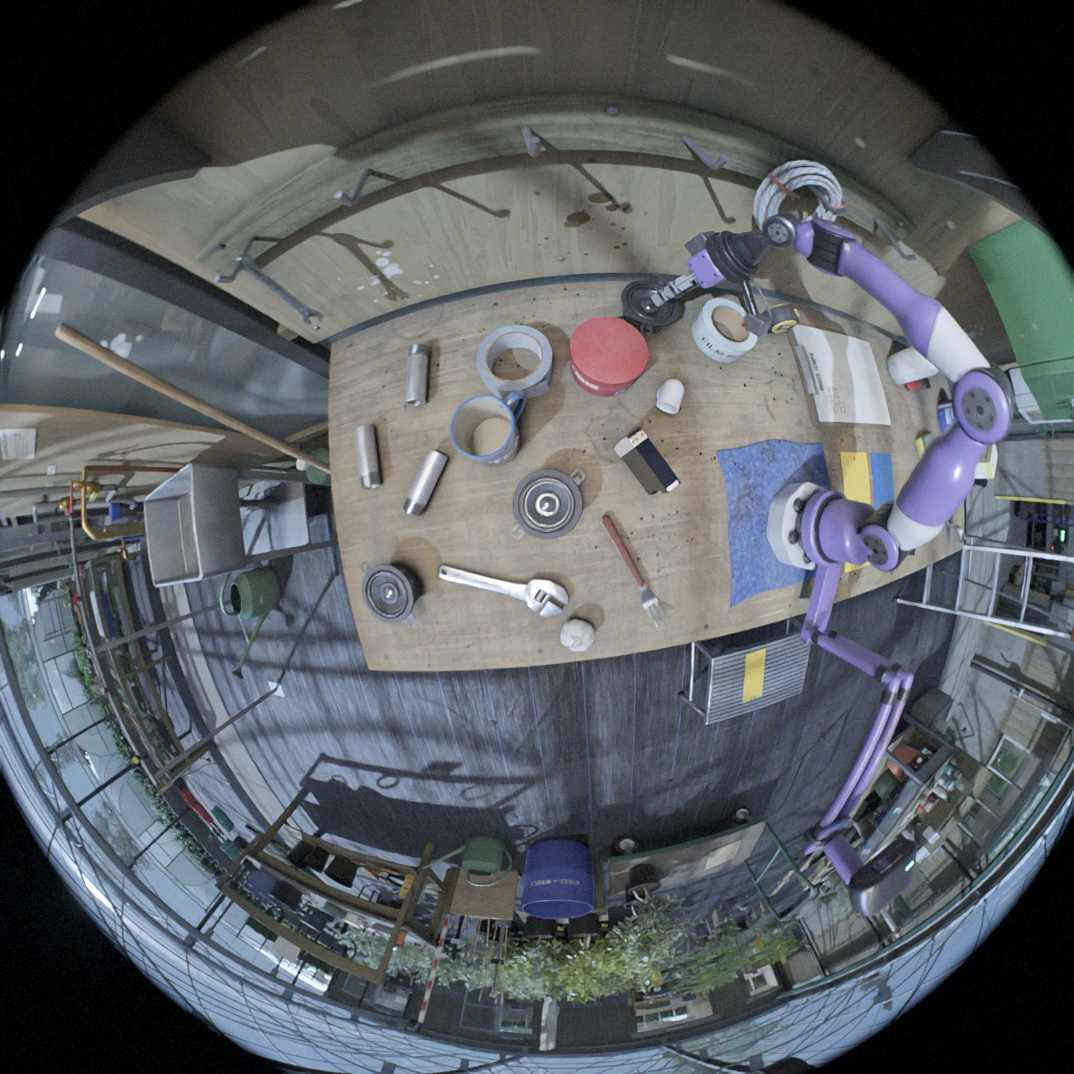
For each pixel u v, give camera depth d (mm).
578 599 483
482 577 474
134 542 1387
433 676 1430
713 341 390
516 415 428
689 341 430
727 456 449
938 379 379
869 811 1273
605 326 373
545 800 1514
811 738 1440
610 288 423
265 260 187
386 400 456
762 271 337
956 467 112
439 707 1451
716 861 1319
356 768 1549
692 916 1829
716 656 1076
